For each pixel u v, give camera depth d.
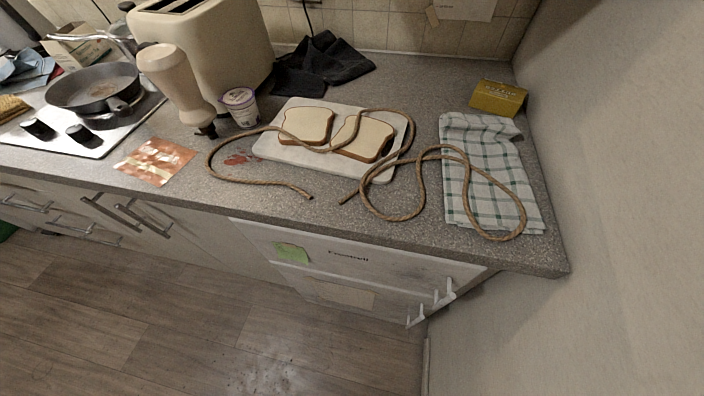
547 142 0.442
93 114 0.561
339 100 0.582
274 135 0.501
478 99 0.529
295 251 0.533
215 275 1.266
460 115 0.480
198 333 1.114
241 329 1.118
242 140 0.512
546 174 0.429
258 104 0.584
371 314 1.022
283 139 0.474
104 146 0.506
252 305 1.176
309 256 0.545
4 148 0.521
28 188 0.703
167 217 0.638
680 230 0.222
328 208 0.407
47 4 0.828
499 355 0.482
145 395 0.991
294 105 0.558
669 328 0.218
